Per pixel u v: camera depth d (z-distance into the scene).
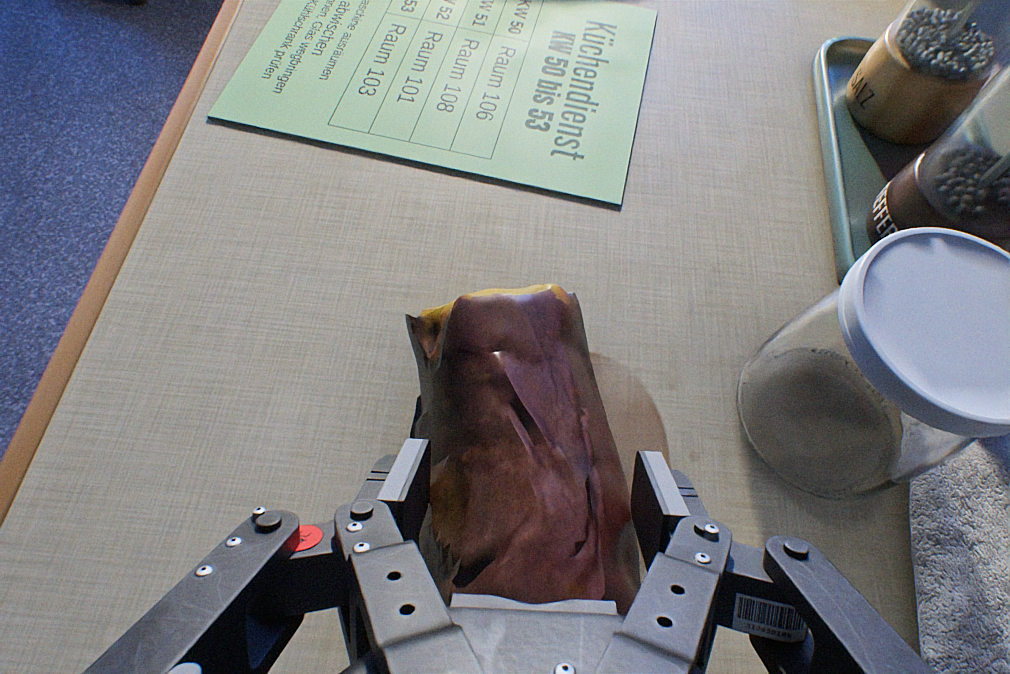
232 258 0.253
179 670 0.087
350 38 0.316
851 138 0.300
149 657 0.089
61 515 0.204
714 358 0.245
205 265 0.251
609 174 0.284
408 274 0.255
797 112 0.313
